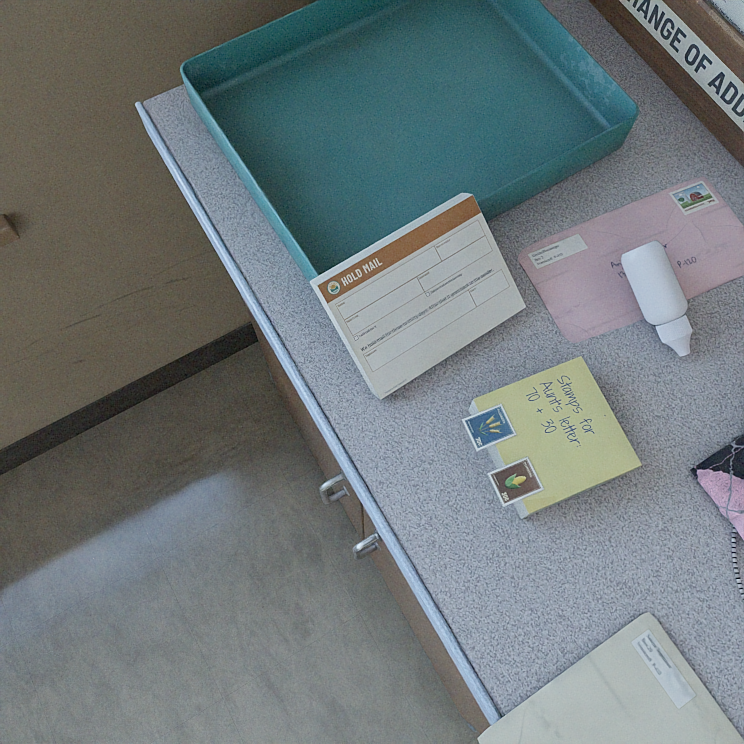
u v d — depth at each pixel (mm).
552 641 466
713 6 560
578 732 443
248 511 1447
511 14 652
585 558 486
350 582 1398
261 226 579
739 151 597
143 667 1339
